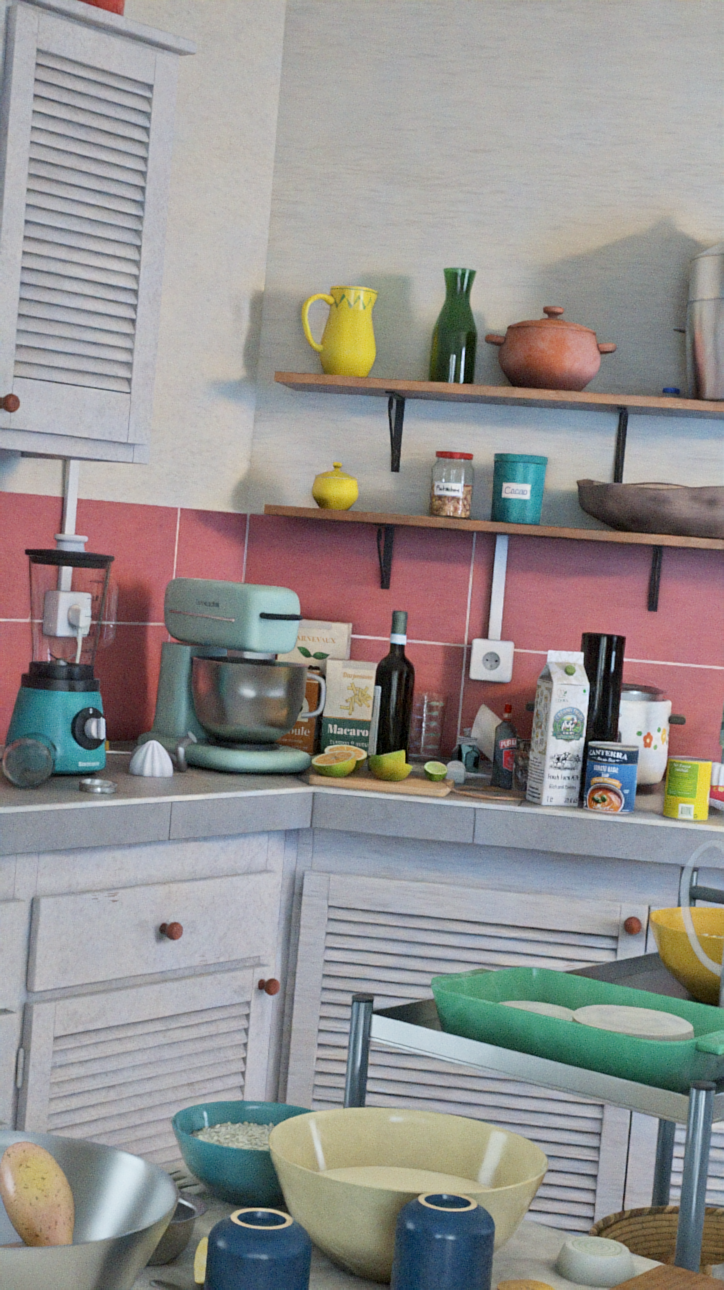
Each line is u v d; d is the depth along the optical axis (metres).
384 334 4.201
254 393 4.242
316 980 3.633
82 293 3.399
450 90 4.163
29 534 3.786
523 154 4.146
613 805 3.526
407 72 4.175
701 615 4.116
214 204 4.099
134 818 3.223
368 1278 1.647
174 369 4.054
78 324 3.416
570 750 3.563
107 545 3.943
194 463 4.123
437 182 4.174
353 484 4.080
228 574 4.216
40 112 3.311
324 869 3.646
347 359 4.056
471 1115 3.602
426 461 4.198
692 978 2.274
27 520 3.779
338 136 4.200
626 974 2.417
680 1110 1.808
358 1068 2.023
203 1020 3.487
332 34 4.195
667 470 4.126
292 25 4.206
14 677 3.790
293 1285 1.435
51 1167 1.536
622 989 2.087
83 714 3.424
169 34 3.484
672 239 4.108
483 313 4.169
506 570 4.171
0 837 3.010
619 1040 1.877
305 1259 1.443
